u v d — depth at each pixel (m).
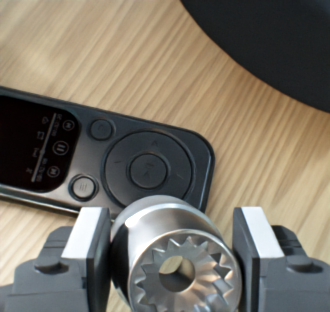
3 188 0.218
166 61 0.253
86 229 0.143
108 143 0.227
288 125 0.246
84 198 0.219
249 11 0.239
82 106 0.233
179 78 0.251
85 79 0.247
